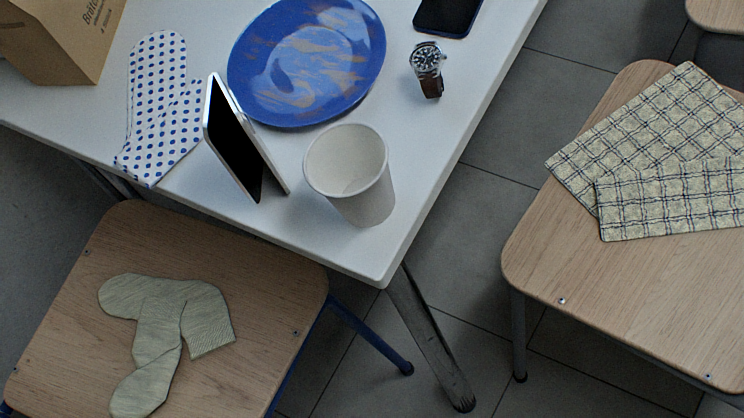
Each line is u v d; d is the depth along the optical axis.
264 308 1.332
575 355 1.654
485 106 1.072
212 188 1.092
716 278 1.193
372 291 1.809
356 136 0.985
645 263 1.225
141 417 1.288
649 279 1.214
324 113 1.085
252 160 1.056
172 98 1.165
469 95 1.066
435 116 1.063
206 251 1.400
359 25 1.140
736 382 1.128
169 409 1.294
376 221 1.006
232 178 1.092
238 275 1.367
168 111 1.153
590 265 1.243
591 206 1.278
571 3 2.015
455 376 1.499
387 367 1.729
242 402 1.272
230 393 1.283
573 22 1.990
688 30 1.912
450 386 1.524
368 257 1.000
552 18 2.009
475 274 1.773
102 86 1.211
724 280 1.190
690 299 1.189
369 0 1.169
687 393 1.578
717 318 1.169
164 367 1.297
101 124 1.181
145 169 1.116
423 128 1.060
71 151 1.180
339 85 1.109
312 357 1.775
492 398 1.654
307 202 1.051
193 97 1.158
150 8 1.257
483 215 1.828
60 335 1.394
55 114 1.208
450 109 1.063
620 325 1.195
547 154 1.857
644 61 1.370
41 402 1.348
